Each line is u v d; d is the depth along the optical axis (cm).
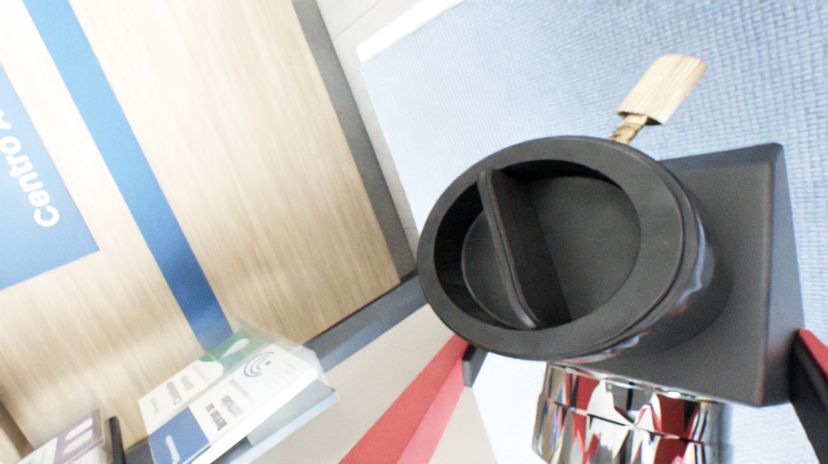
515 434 23.1
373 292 99.0
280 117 86.5
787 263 5.8
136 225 73.6
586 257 5.5
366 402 68.1
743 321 5.3
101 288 71.0
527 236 5.7
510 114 14.8
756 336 5.2
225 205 81.3
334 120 92.9
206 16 78.7
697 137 10.6
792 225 6.0
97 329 70.8
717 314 5.5
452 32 15.2
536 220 6.2
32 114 65.6
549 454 7.6
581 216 5.7
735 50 9.3
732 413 6.4
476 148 16.7
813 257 9.7
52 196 66.9
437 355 8.2
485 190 5.8
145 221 73.9
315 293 91.3
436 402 7.1
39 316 66.7
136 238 73.6
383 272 100.3
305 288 90.1
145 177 73.7
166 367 76.4
